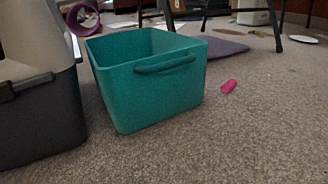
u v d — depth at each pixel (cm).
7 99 16.6
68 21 118.3
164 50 45.9
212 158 23.6
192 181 20.7
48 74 18.8
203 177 21.0
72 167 23.5
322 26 100.0
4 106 17.9
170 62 23.4
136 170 22.9
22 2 15.7
